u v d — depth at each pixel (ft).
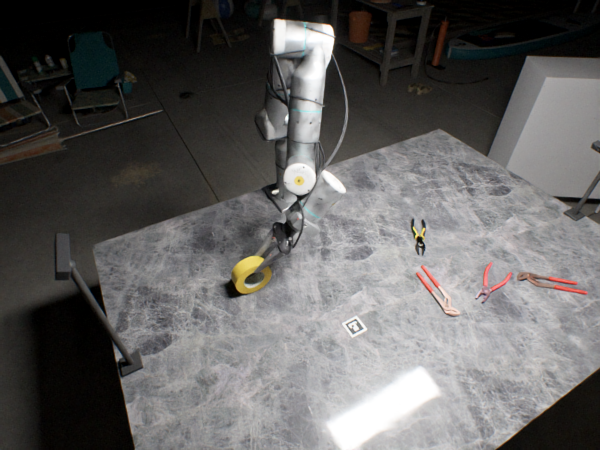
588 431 5.705
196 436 3.334
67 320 7.185
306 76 3.655
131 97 13.767
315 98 3.750
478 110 13.232
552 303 4.317
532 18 19.481
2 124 11.197
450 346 3.940
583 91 7.339
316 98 3.756
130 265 4.782
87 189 10.130
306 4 23.712
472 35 17.414
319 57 3.666
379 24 20.575
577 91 7.351
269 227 5.268
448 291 4.450
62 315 7.266
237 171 10.679
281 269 4.714
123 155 11.324
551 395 3.568
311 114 3.800
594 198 8.952
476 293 4.426
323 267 4.733
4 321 7.180
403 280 4.574
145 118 12.998
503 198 5.687
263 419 3.432
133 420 3.435
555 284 4.512
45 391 6.208
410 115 13.005
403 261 4.794
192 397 3.580
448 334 4.041
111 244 5.052
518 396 3.563
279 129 4.718
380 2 13.741
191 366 3.804
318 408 3.498
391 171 6.214
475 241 5.040
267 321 4.175
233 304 4.341
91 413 5.951
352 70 15.930
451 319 4.175
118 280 4.608
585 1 23.709
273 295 4.428
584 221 5.306
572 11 22.085
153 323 4.168
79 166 10.921
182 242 5.069
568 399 6.049
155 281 4.593
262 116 4.605
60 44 18.604
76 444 5.631
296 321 4.172
